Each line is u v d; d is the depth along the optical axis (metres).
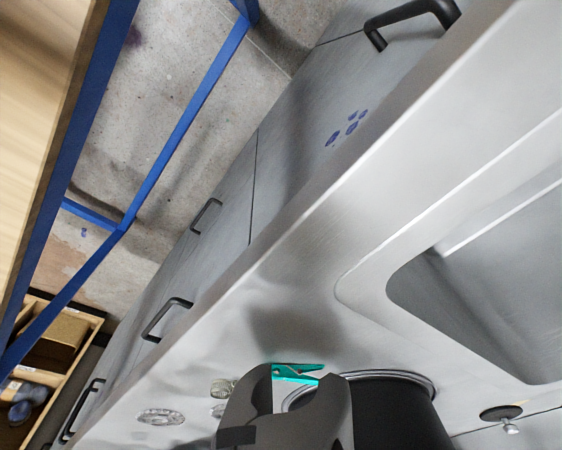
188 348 0.242
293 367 0.265
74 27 0.132
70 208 1.008
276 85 0.890
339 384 0.191
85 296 1.544
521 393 0.335
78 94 0.163
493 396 0.344
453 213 0.153
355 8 0.519
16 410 1.151
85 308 1.580
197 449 0.458
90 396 0.845
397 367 0.281
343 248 0.170
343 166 0.144
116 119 0.940
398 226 0.160
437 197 0.148
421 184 0.142
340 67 0.375
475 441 0.431
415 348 0.257
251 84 0.885
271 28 0.794
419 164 0.135
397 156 0.132
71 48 0.137
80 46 0.138
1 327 0.327
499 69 0.109
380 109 0.142
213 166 1.064
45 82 0.146
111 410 0.332
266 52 0.831
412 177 0.139
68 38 0.135
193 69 0.853
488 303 0.413
